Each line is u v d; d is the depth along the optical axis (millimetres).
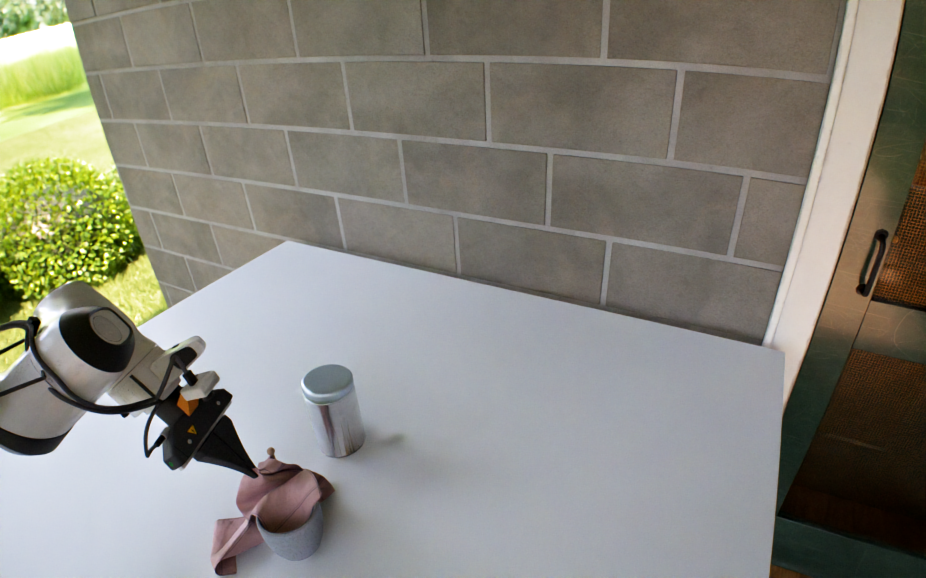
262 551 750
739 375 1026
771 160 966
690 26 918
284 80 1436
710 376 1029
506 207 1301
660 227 1140
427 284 1399
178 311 1347
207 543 762
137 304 2917
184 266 2207
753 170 992
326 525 786
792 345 1106
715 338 1133
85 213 3214
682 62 957
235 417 997
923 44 747
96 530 780
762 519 749
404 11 1165
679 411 953
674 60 961
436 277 1430
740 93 935
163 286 2402
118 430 975
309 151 1527
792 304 1063
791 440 1243
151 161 1945
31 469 889
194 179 1865
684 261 1153
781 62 875
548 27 1041
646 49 975
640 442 895
